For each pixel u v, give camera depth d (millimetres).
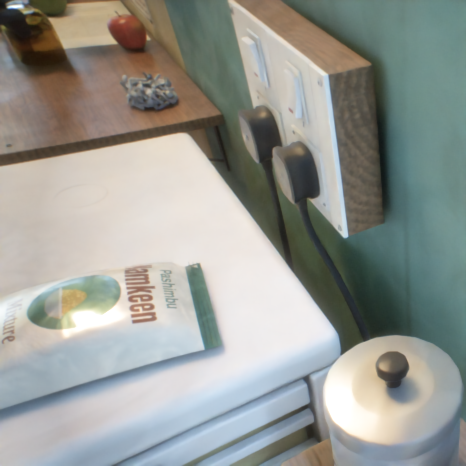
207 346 543
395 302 672
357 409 383
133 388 519
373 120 515
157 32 1318
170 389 518
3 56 1242
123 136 1019
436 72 429
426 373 406
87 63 1238
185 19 1050
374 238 657
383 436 369
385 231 621
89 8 1489
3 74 1177
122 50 1299
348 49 512
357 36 517
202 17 947
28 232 694
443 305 561
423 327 626
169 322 534
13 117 1045
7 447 480
